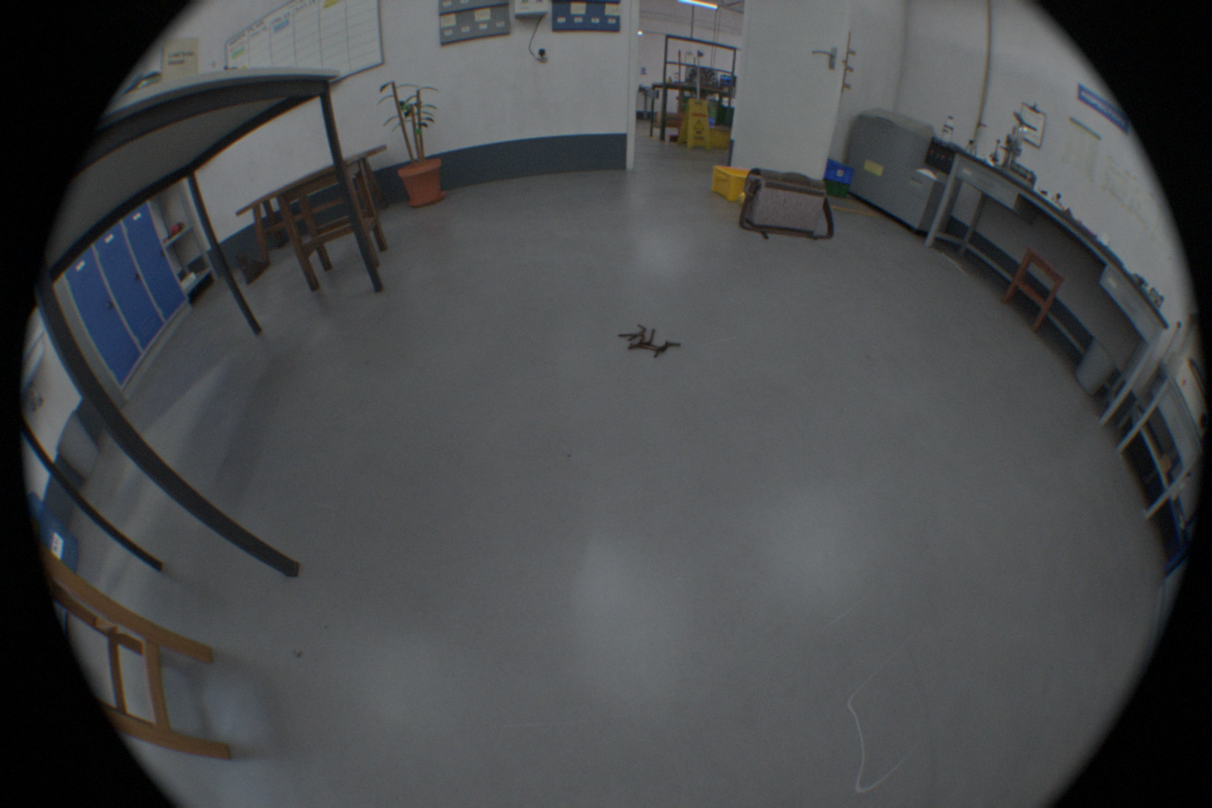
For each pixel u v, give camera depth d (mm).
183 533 372
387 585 412
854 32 1253
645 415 635
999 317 1135
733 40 6548
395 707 298
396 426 606
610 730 311
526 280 966
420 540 464
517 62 1380
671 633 394
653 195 1625
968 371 778
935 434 609
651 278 977
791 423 627
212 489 462
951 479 528
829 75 1126
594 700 336
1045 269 912
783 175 1177
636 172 2054
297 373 712
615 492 532
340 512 479
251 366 743
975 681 258
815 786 228
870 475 546
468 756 271
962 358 822
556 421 622
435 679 335
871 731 265
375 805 186
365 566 426
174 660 182
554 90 1583
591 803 242
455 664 353
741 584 435
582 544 476
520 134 1756
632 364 725
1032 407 685
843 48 935
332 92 1081
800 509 509
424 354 746
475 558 454
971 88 938
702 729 308
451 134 1619
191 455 509
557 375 700
